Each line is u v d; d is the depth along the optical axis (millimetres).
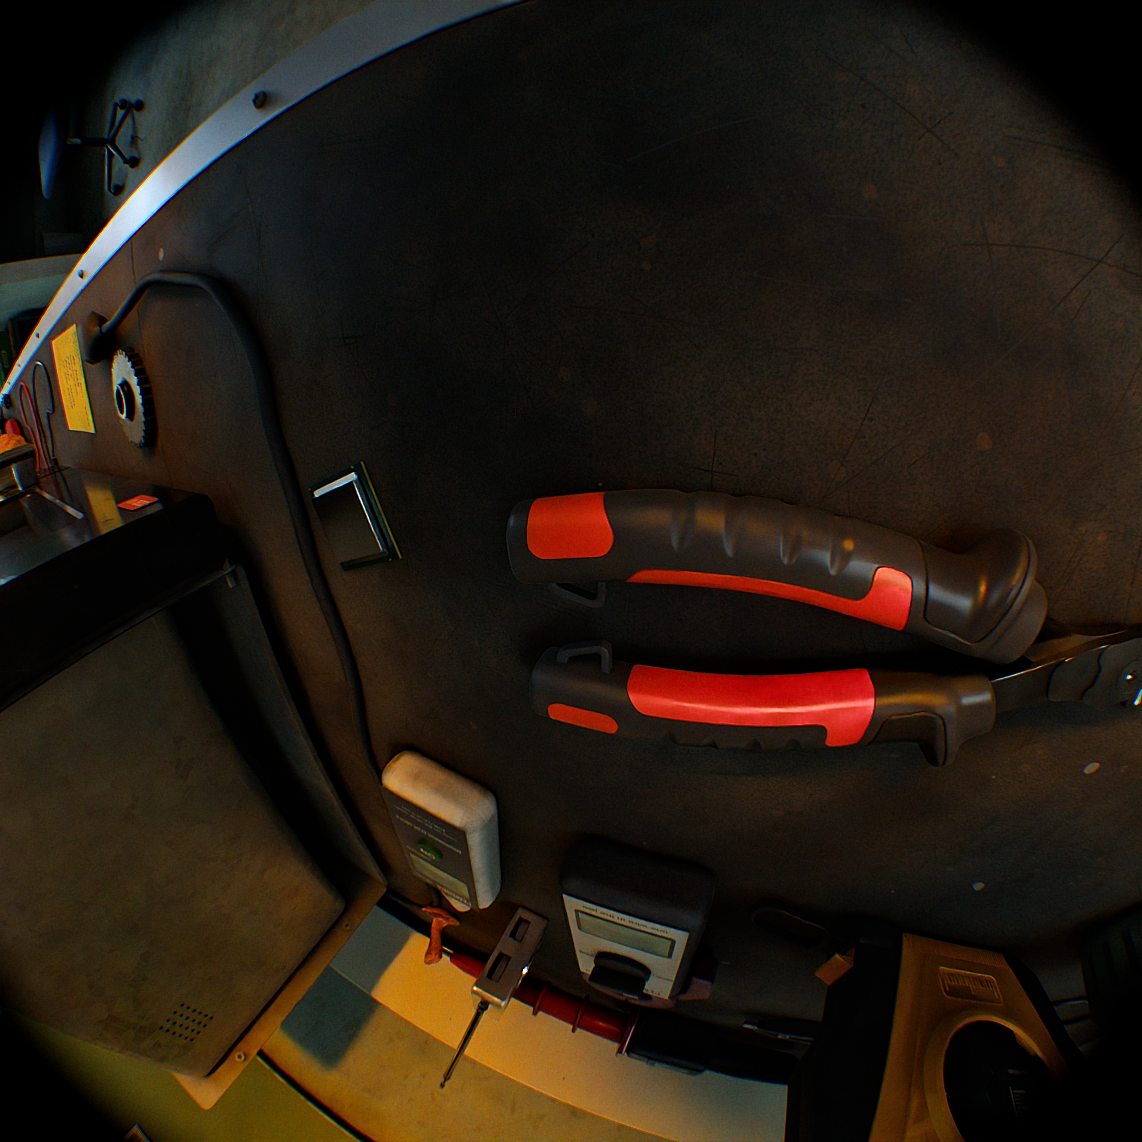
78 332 187
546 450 118
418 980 385
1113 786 80
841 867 143
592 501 94
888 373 76
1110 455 57
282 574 206
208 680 331
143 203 134
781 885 161
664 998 219
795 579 81
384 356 124
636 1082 296
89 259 177
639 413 104
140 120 1023
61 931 113
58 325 244
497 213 92
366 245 108
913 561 74
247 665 247
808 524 79
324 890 309
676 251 82
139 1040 137
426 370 121
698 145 68
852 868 141
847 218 65
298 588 204
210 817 208
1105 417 55
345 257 113
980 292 59
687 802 159
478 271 101
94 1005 118
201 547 173
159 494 175
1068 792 89
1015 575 63
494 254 97
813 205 66
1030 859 104
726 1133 240
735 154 67
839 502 93
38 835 112
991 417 69
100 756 146
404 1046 349
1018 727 91
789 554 81
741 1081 285
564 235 89
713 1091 280
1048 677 73
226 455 185
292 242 117
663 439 104
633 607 130
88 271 183
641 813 173
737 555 84
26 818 108
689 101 63
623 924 165
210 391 170
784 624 112
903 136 50
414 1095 301
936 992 109
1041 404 62
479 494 134
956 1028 90
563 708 117
